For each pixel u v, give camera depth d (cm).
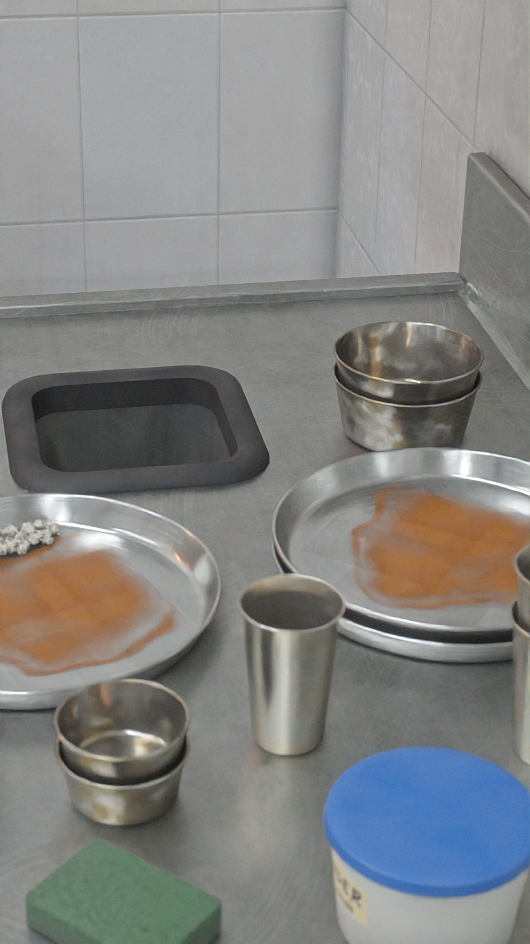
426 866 97.7
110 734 117.6
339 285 191.0
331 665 117.8
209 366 175.1
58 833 112.3
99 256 259.4
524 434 163.2
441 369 165.4
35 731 121.8
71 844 111.4
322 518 145.5
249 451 156.5
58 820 113.5
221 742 121.0
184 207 258.3
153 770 111.0
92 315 185.9
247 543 144.8
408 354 166.3
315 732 119.6
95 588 138.0
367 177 242.8
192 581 139.2
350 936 103.0
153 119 251.1
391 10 224.0
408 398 154.7
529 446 161.1
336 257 265.3
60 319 184.8
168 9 244.0
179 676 127.9
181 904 103.6
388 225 233.4
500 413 167.0
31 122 247.9
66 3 241.0
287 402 168.3
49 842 111.5
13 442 157.6
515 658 116.7
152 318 185.4
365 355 165.2
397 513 146.5
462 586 136.3
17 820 113.4
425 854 98.6
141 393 170.8
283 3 246.7
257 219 261.3
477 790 103.7
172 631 132.9
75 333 181.6
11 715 123.3
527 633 113.9
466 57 194.4
